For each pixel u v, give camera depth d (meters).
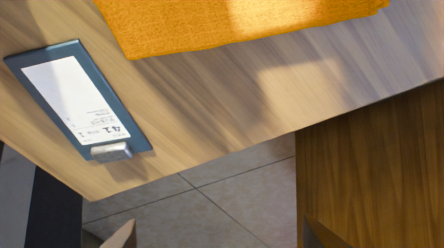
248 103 0.649
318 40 0.572
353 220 1.858
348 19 0.538
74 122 0.677
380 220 1.809
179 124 0.681
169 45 0.562
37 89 0.634
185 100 0.648
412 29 0.555
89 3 0.545
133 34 0.551
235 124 0.678
